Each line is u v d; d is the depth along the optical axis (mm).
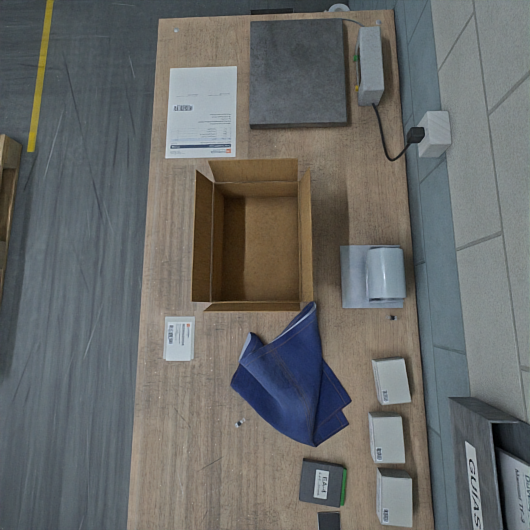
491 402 715
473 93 767
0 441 1961
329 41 1265
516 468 602
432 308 1012
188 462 1076
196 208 970
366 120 1256
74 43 2417
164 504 1057
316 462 1042
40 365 2027
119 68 2365
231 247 1189
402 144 1234
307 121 1212
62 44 2420
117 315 2061
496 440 688
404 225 1181
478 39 743
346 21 1334
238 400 1102
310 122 1212
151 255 1201
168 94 1311
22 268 2139
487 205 718
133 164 2232
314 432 1068
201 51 1338
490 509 616
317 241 1184
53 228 2177
